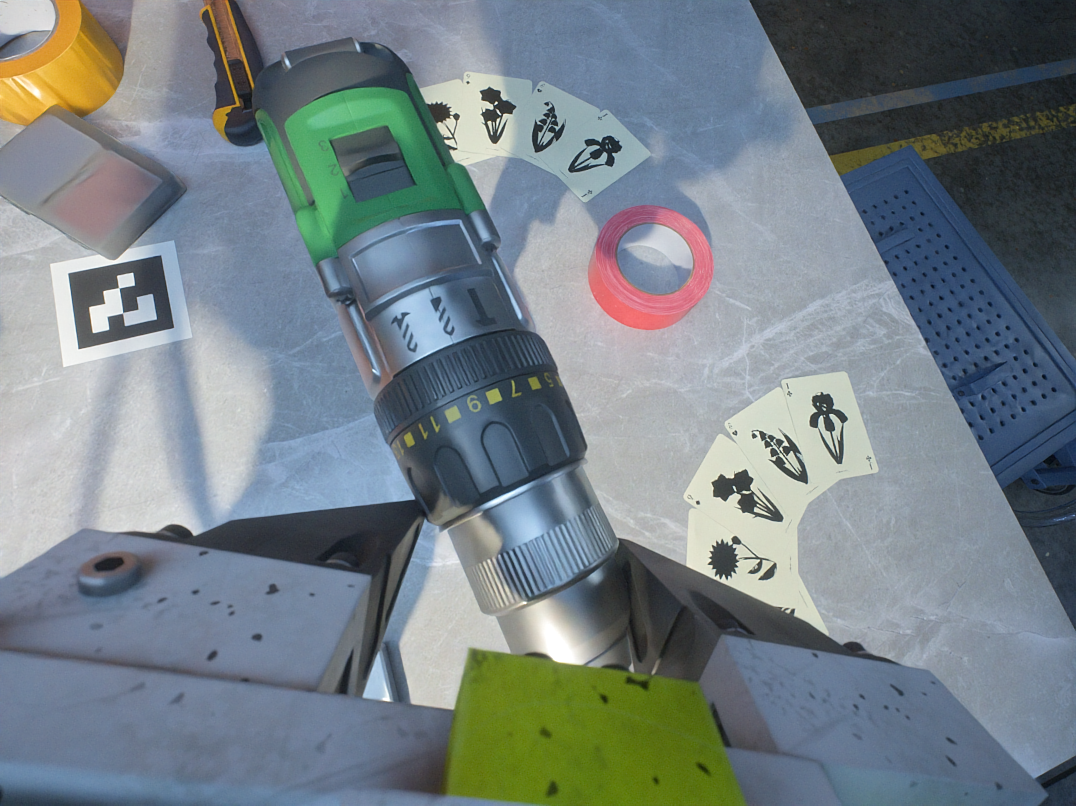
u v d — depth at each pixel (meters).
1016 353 1.071
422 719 0.052
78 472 0.300
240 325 0.335
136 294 0.331
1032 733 0.332
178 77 0.377
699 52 0.450
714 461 0.352
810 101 1.423
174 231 0.346
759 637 0.085
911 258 1.101
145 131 0.362
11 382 0.308
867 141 1.411
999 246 1.373
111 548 0.064
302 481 0.315
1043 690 0.340
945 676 0.334
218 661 0.053
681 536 0.336
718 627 0.088
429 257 0.117
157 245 0.341
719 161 0.421
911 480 0.368
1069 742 0.334
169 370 0.322
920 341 0.400
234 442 0.315
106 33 0.366
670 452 0.350
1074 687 0.344
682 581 0.110
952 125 1.469
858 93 1.454
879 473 0.366
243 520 0.087
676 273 0.388
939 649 0.338
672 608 0.098
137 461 0.306
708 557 0.334
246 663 0.054
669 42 0.448
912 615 0.342
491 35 0.425
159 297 0.332
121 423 0.310
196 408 0.318
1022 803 0.065
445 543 0.316
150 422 0.312
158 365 0.322
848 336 0.393
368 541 0.093
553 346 0.359
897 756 0.064
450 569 0.312
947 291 1.090
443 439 0.112
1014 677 0.340
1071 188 1.463
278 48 0.394
